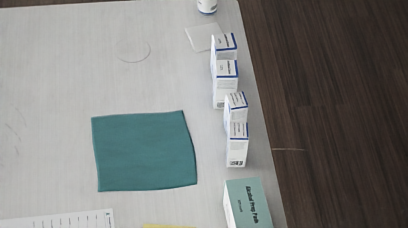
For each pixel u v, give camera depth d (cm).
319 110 236.0
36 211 118.1
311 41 254.8
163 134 128.6
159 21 145.6
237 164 124.5
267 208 114.1
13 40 141.1
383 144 228.7
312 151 226.0
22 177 122.0
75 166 123.8
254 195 115.5
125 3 148.4
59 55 139.1
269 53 250.5
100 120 129.8
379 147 227.9
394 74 247.1
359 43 255.3
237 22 146.3
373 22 262.2
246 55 140.9
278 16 261.8
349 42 255.4
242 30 145.0
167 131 129.0
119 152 125.8
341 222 210.8
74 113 130.7
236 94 125.3
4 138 126.7
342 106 237.4
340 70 247.1
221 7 148.8
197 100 133.6
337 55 251.3
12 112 130.3
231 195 115.4
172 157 125.6
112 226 116.9
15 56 138.5
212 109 132.5
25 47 140.1
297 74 245.1
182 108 132.3
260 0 266.6
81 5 147.7
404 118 235.4
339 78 244.9
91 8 147.2
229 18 146.9
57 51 139.7
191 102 133.3
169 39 142.7
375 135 230.7
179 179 122.9
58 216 117.6
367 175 221.2
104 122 129.6
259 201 114.9
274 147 226.4
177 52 140.7
